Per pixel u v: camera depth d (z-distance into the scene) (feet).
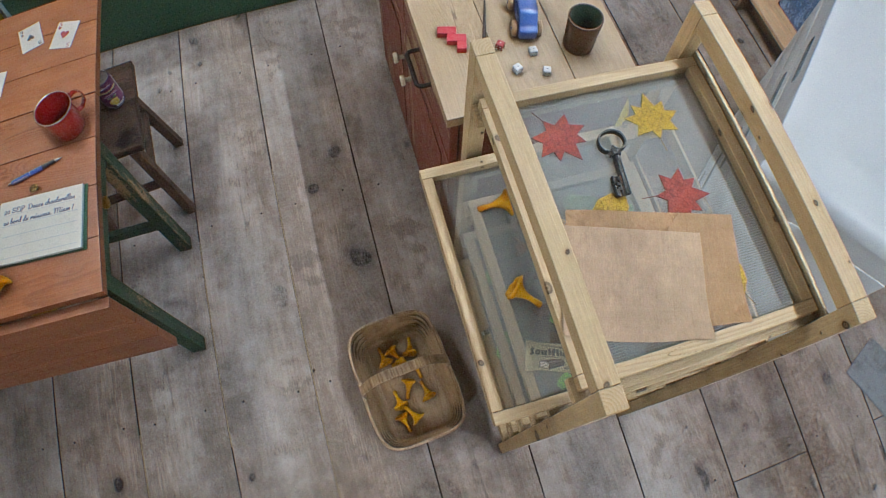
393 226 6.491
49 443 5.576
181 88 7.139
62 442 5.586
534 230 2.524
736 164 2.928
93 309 3.709
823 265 2.458
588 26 3.881
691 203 2.883
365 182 6.679
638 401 5.122
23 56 4.378
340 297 6.198
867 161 3.569
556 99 3.099
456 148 4.166
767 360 3.056
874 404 5.791
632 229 2.823
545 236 2.415
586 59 3.911
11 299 3.635
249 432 5.687
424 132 5.159
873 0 4.123
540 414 3.608
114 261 6.307
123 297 4.288
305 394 5.832
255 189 6.636
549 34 3.983
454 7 4.060
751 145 4.394
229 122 6.955
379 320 5.668
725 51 2.784
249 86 7.144
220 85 7.151
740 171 2.909
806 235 2.530
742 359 3.309
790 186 2.562
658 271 2.749
